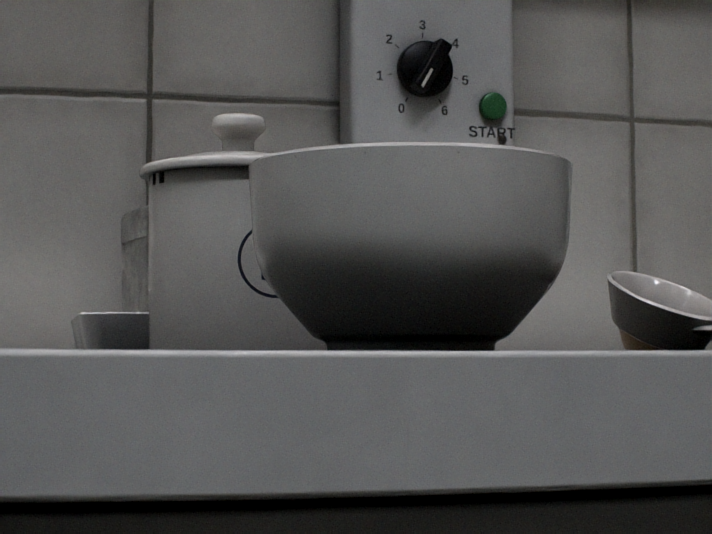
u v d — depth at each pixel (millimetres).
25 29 898
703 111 1020
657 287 566
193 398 316
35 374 307
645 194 1004
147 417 313
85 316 659
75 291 898
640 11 1011
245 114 597
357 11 924
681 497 369
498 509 356
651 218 1004
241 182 571
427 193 438
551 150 987
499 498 368
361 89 922
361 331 457
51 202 897
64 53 903
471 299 450
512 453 335
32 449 306
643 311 535
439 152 438
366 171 440
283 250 457
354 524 346
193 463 315
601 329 990
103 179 906
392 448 327
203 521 336
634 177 1002
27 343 888
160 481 313
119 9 914
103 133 907
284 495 320
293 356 322
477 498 369
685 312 557
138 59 916
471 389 333
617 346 992
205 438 316
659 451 345
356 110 921
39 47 899
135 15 916
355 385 326
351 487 324
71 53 904
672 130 1012
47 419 307
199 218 572
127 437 312
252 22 936
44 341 891
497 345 969
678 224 1009
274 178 458
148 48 918
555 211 460
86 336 662
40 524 326
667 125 1011
